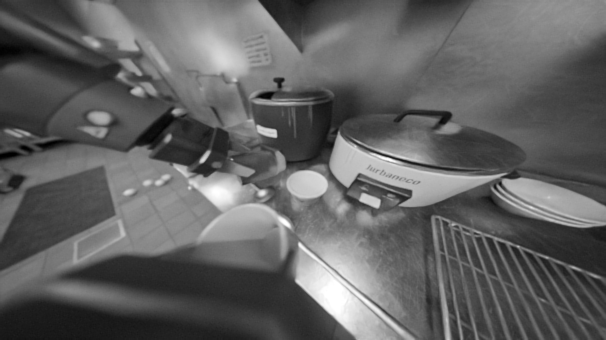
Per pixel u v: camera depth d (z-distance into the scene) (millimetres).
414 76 426
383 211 369
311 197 315
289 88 386
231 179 501
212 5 649
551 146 369
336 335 604
